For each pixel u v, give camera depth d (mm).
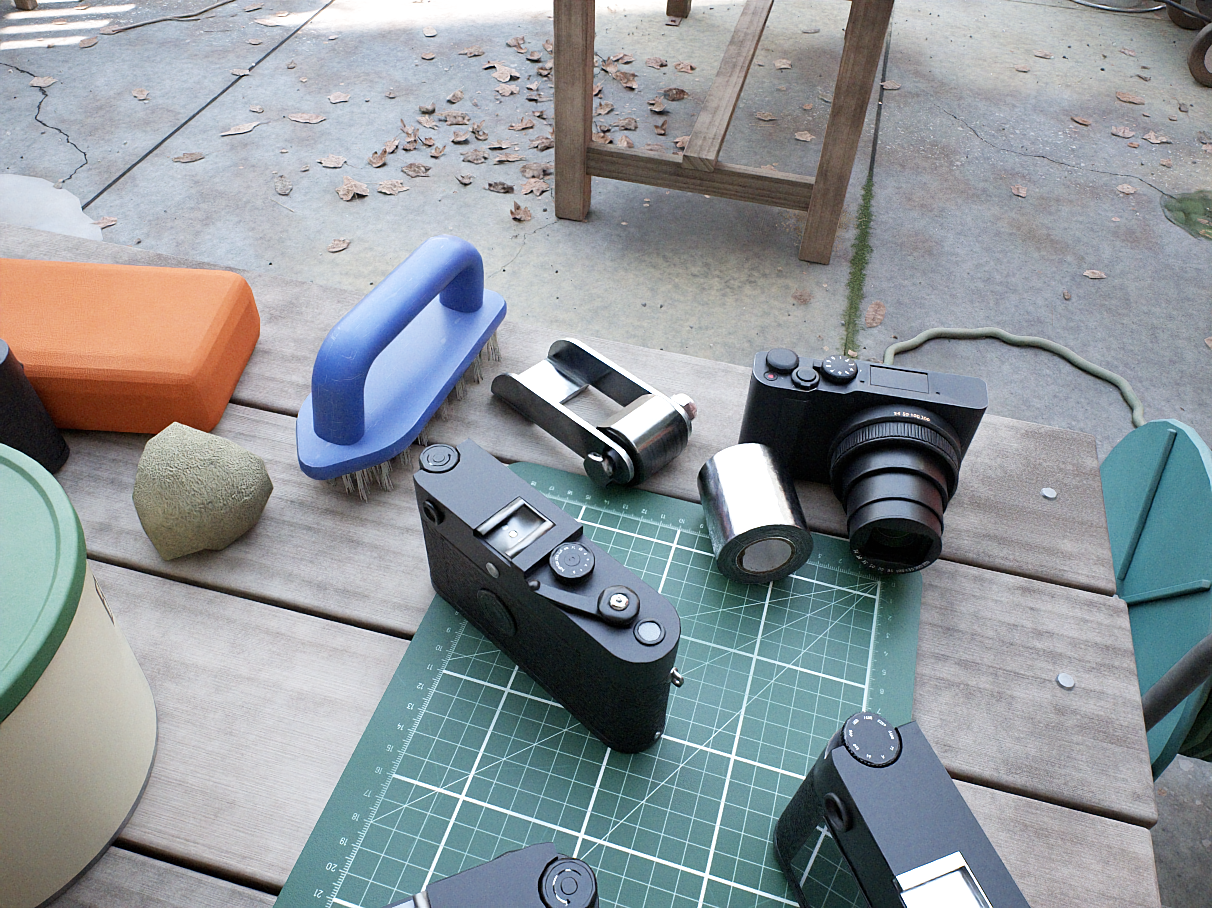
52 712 300
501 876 278
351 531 467
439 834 362
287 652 418
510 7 3011
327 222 2138
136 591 438
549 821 367
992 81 2752
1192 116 2640
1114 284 2071
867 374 457
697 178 2037
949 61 2838
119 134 2379
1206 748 902
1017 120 2589
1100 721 408
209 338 494
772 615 436
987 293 2033
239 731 392
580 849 360
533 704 401
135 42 2747
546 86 2638
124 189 2205
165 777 377
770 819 370
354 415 450
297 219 2142
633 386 508
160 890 348
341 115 2485
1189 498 872
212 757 384
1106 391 1825
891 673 417
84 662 315
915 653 424
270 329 572
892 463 433
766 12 2530
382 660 417
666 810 371
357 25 2878
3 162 2270
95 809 339
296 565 451
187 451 427
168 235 2083
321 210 2171
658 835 364
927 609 446
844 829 296
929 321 1958
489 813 368
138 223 2111
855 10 1696
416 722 394
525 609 372
